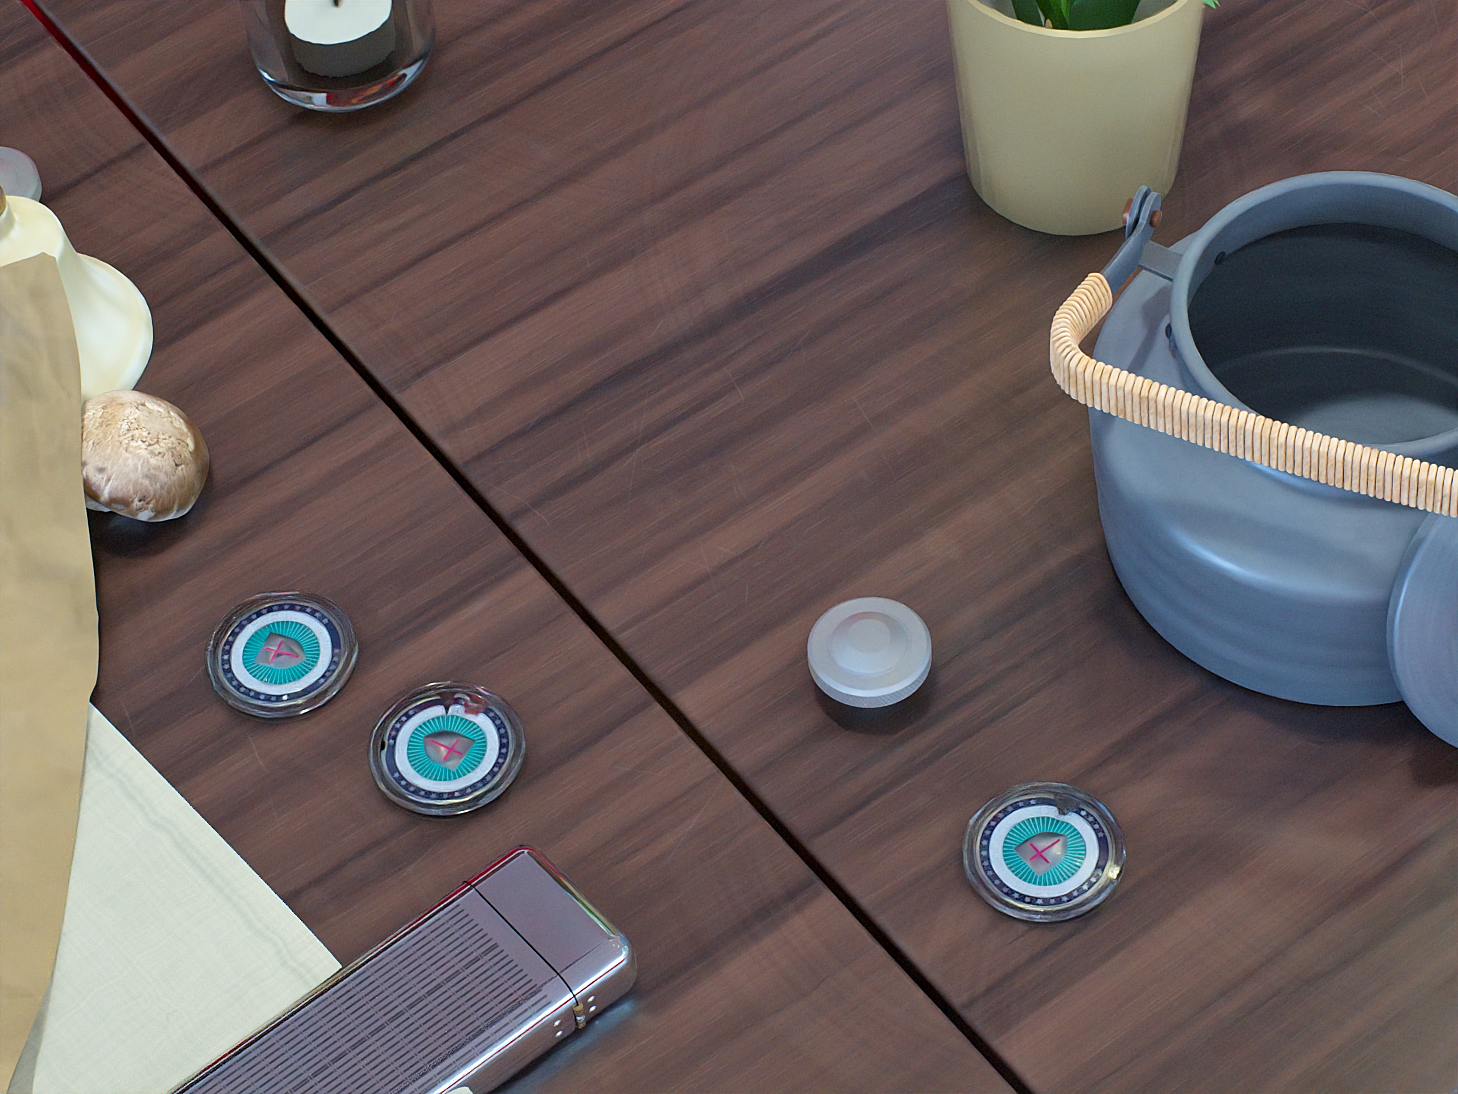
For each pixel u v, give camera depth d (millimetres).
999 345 1091
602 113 1165
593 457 1073
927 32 1180
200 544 1060
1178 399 919
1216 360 1076
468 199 1144
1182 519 960
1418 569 931
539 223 1135
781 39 1182
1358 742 991
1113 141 1078
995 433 1070
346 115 1172
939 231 1123
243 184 1155
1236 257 1048
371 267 1128
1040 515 1049
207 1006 957
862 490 1059
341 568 1052
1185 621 993
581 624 1033
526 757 1005
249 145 1166
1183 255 977
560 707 1015
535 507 1062
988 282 1108
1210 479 959
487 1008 924
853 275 1113
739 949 961
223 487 1074
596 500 1062
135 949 970
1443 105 1146
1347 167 1131
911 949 958
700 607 1035
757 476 1064
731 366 1092
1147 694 1006
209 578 1052
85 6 1214
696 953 961
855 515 1053
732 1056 940
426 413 1088
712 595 1037
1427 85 1152
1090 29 1071
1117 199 1104
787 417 1078
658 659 1024
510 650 1029
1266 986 943
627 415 1082
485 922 941
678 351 1097
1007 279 1108
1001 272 1110
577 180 1146
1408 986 940
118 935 973
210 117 1175
